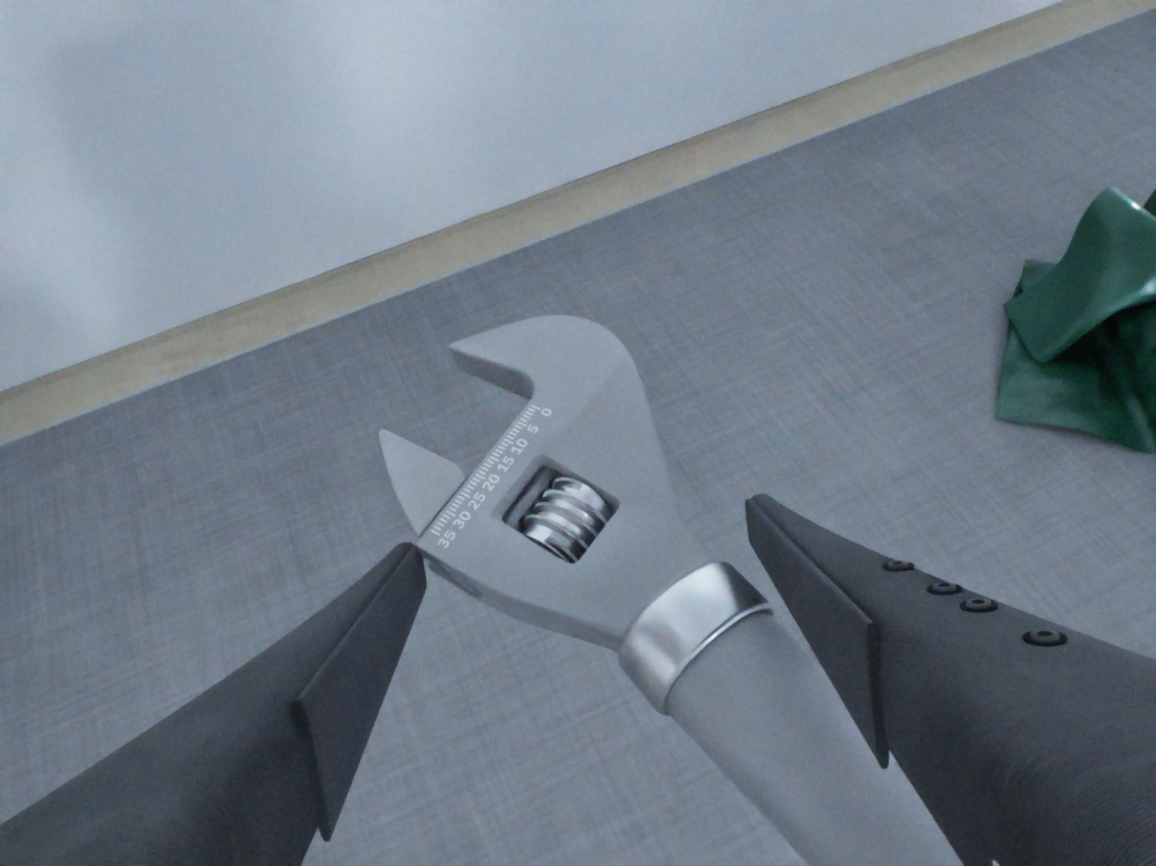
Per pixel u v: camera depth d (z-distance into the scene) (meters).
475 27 0.508
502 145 0.572
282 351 0.544
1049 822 0.060
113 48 0.437
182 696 0.415
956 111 0.623
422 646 0.419
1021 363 0.479
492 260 0.575
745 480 0.458
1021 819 0.064
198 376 0.538
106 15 0.426
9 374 0.540
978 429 0.463
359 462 0.488
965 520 0.433
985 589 0.411
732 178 0.602
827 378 0.493
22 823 0.073
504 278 0.564
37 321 0.523
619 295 0.546
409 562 0.152
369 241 0.582
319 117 0.507
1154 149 0.581
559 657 0.410
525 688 0.402
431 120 0.538
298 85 0.489
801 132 0.627
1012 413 0.464
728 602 0.138
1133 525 0.423
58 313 0.525
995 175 0.580
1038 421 0.458
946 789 0.078
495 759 0.385
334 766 0.100
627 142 0.614
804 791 0.124
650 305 0.538
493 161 0.578
